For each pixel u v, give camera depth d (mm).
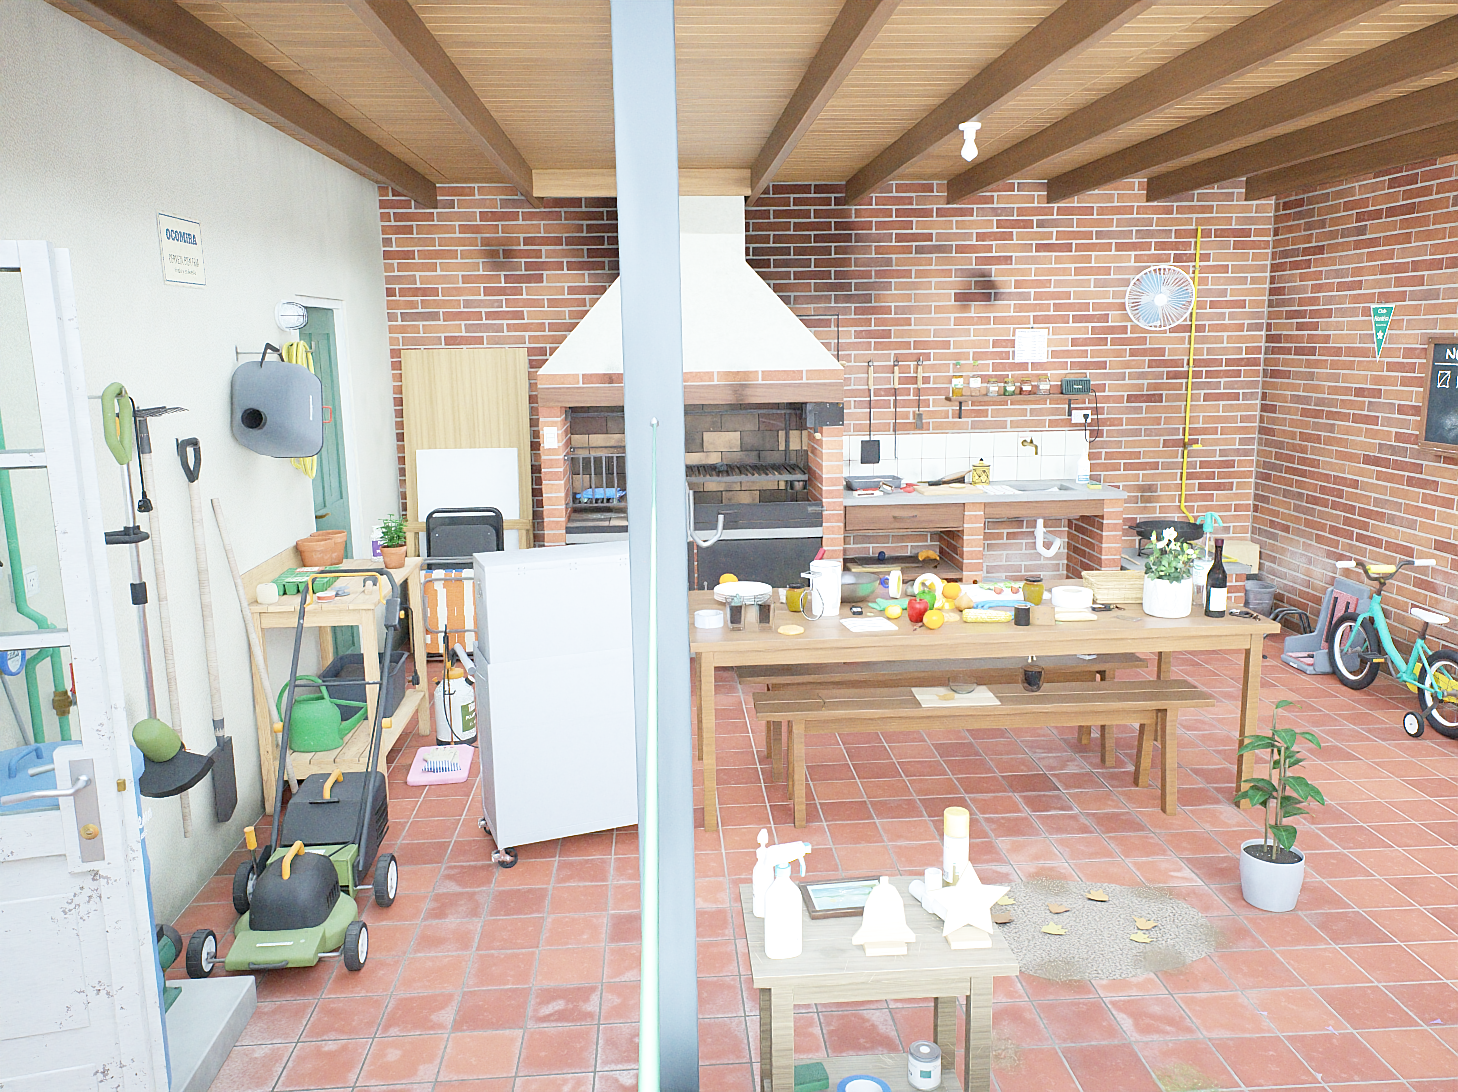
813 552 6442
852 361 6974
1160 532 6773
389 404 6744
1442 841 4078
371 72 3849
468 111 4000
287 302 4841
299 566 4949
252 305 4505
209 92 4139
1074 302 6997
